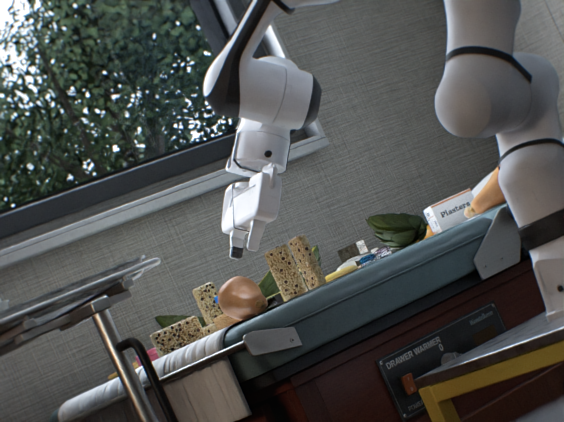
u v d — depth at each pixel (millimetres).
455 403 2687
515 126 2476
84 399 2787
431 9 3927
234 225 2721
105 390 2735
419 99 3813
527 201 2437
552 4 3763
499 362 2353
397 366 2626
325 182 3561
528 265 2877
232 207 2753
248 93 2592
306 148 3494
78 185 3204
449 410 2490
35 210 3081
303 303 2503
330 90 3647
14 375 2967
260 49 3541
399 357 2634
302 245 2627
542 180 2426
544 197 2427
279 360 2445
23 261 3045
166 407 2261
